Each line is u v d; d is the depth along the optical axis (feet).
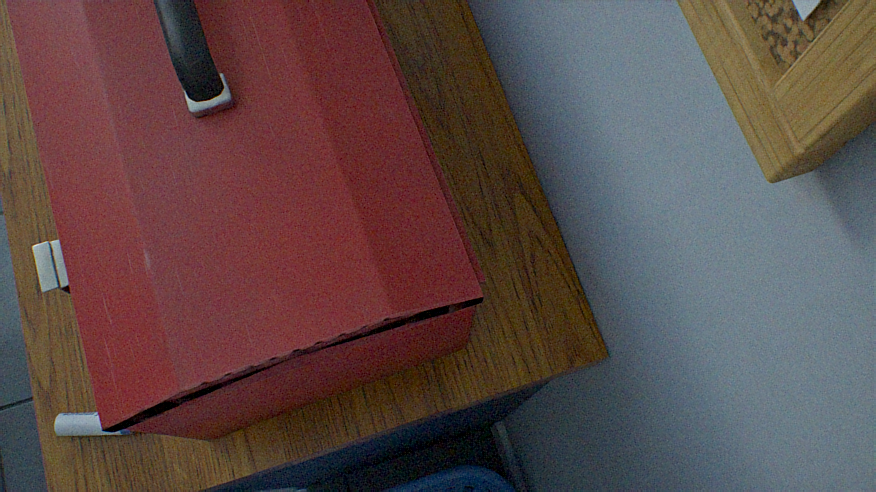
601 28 1.123
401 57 1.843
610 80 1.151
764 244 0.856
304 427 1.567
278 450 1.553
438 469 4.402
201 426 1.354
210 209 1.115
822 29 0.600
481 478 3.613
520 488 3.998
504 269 1.677
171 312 1.067
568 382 2.128
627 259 1.325
